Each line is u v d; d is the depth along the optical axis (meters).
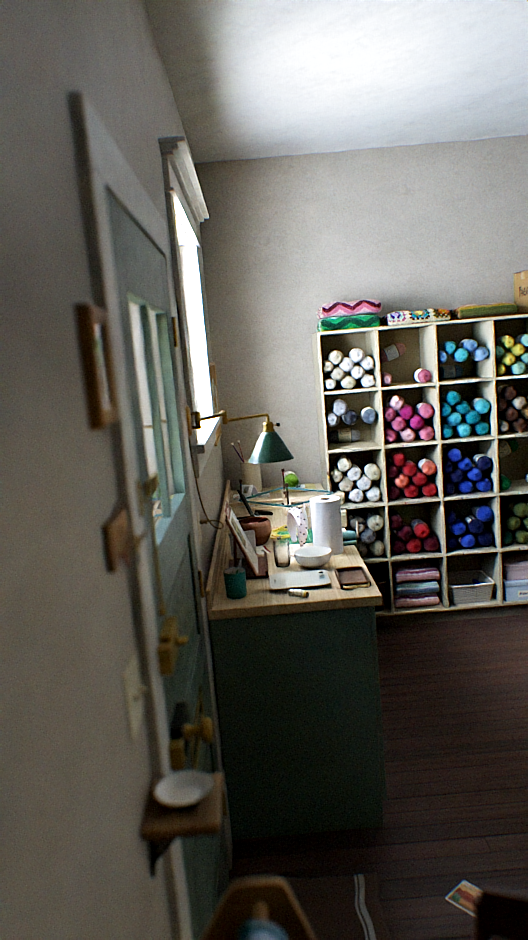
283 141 3.981
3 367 0.701
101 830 0.912
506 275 4.389
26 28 0.889
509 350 4.181
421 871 2.324
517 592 4.347
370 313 4.142
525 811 2.572
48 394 0.846
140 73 2.021
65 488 0.884
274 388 4.480
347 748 2.506
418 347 4.423
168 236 2.405
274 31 2.622
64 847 0.760
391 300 4.403
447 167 4.280
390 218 4.323
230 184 4.276
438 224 4.333
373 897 2.218
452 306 4.415
